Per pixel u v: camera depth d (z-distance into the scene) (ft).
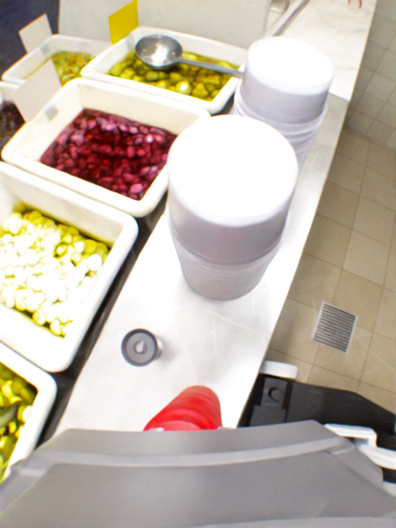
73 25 1.745
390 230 4.883
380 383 3.911
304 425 0.292
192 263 0.790
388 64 4.103
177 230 0.740
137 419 0.937
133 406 0.952
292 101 0.755
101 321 1.192
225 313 1.116
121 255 1.023
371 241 4.748
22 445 0.734
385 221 4.938
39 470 0.179
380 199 5.105
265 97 0.767
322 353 3.993
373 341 4.132
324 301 4.274
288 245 1.249
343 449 0.236
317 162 1.440
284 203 0.623
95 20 1.669
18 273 1.149
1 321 0.905
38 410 0.786
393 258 4.685
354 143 5.556
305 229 1.287
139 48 1.438
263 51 0.801
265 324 1.118
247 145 0.674
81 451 0.199
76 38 1.792
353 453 0.236
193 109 1.312
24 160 1.116
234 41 1.583
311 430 0.272
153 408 0.959
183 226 0.678
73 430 0.249
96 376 0.971
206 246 0.693
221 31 1.541
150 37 1.447
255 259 0.782
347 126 5.711
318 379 3.855
